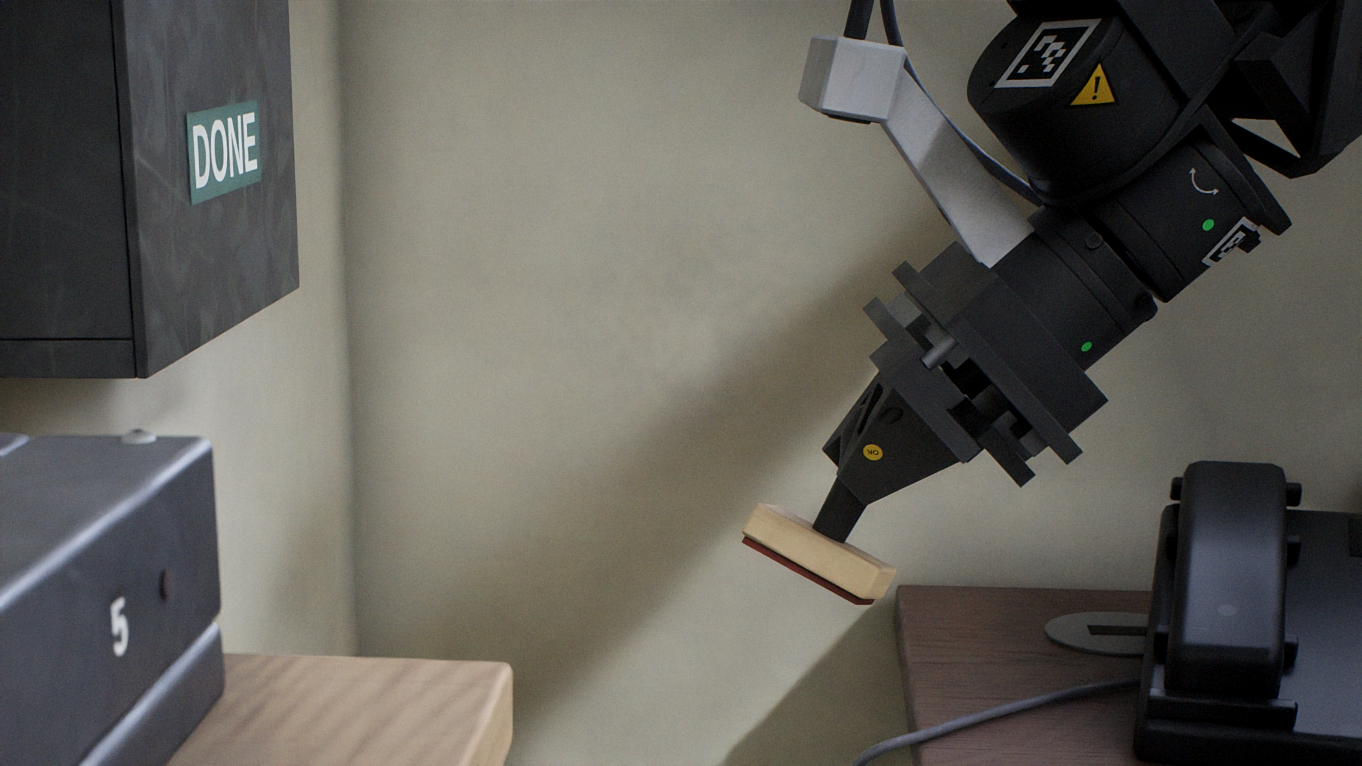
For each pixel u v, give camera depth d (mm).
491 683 426
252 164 715
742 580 1194
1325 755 856
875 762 1216
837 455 793
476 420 1194
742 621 1203
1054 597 1126
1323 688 882
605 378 1169
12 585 303
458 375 1187
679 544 1195
